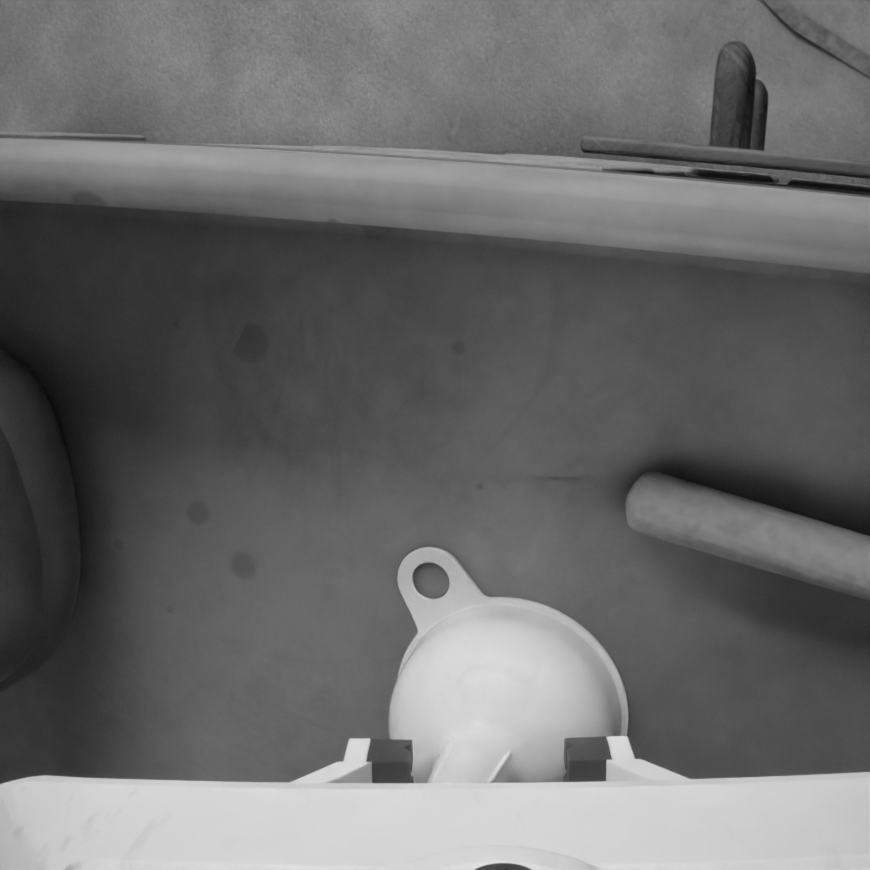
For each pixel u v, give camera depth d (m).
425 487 0.323
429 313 0.313
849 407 0.289
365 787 0.240
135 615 0.355
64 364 0.346
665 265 0.295
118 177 0.265
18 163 0.272
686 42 1.078
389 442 0.323
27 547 0.308
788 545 0.283
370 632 0.335
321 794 0.237
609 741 0.285
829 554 0.280
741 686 0.309
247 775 0.355
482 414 0.315
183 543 0.346
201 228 0.326
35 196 0.275
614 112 1.108
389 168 0.251
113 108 1.244
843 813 0.221
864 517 0.293
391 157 0.300
